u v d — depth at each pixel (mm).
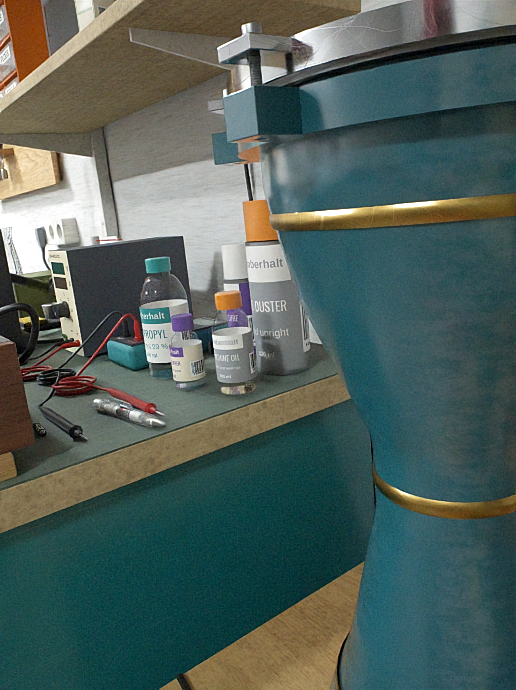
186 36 621
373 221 239
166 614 572
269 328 660
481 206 222
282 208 283
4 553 468
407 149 223
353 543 729
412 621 327
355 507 723
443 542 315
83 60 684
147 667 566
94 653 529
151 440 525
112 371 767
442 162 220
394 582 337
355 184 239
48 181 1517
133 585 545
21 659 488
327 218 254
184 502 567
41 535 485
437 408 281
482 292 239
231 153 344
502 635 313
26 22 971
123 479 513
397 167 227
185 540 574
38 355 909
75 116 1034
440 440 293
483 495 304
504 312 243
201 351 645
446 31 196
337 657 411
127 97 917
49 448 523
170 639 578
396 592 335
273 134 227
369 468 729
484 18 193
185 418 564
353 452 707
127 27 582
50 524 488
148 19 565
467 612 314
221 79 881
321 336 315
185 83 860
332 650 453
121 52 667
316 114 228
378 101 213
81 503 503
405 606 330
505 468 302
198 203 1010
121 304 870
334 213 250
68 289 838
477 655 313
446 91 203
